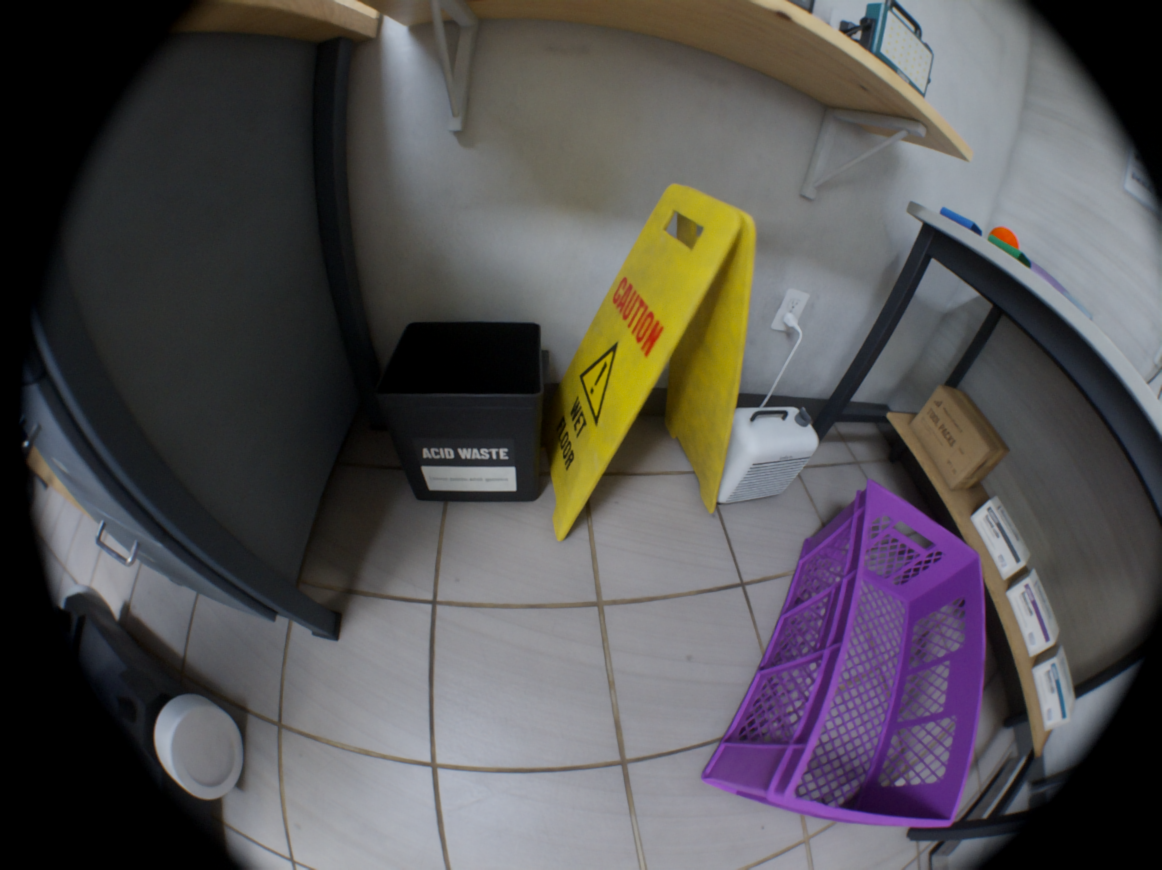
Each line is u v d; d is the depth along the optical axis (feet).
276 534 1.198
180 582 0.783
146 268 0.359
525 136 1.557
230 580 0.762
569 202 1.884
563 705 1.465
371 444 2.444
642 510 2.508
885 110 1.005
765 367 3.023
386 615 1.595
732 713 1.499
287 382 1.364
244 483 1.000
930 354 3.022
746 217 1.179
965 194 1.750
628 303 1.787
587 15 0.972
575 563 2.127
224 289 0.796
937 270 2.367
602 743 1.326
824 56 0.780
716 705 1.538
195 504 0.599
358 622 1.504
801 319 2.688
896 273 2.397
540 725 1.356
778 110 1.506
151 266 0.379
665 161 1.757
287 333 1.321
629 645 1.785
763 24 0.714
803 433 2.302
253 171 0.740
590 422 1.989
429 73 1.158
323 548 1.750
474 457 1.973
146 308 0.401
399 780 0.906
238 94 0.422
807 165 1.769
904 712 1.243
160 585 0.901
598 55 1.256
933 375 2.993
